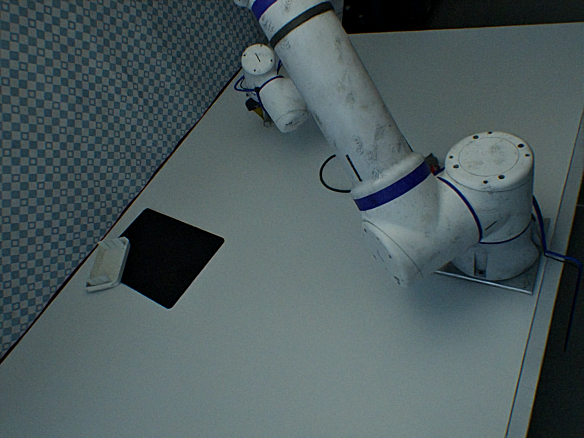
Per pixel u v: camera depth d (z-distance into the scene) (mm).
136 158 1692
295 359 1099
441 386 957
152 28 1656
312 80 864
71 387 1260
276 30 860
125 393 1192
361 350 1060
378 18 2687
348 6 2994
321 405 1011
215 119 1879
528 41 1557
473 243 922
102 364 1275
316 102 881
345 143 884
